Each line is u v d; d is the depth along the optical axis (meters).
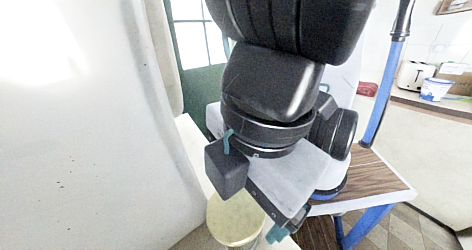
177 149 0.157
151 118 0.129
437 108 0.587
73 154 0.090
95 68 0.089
